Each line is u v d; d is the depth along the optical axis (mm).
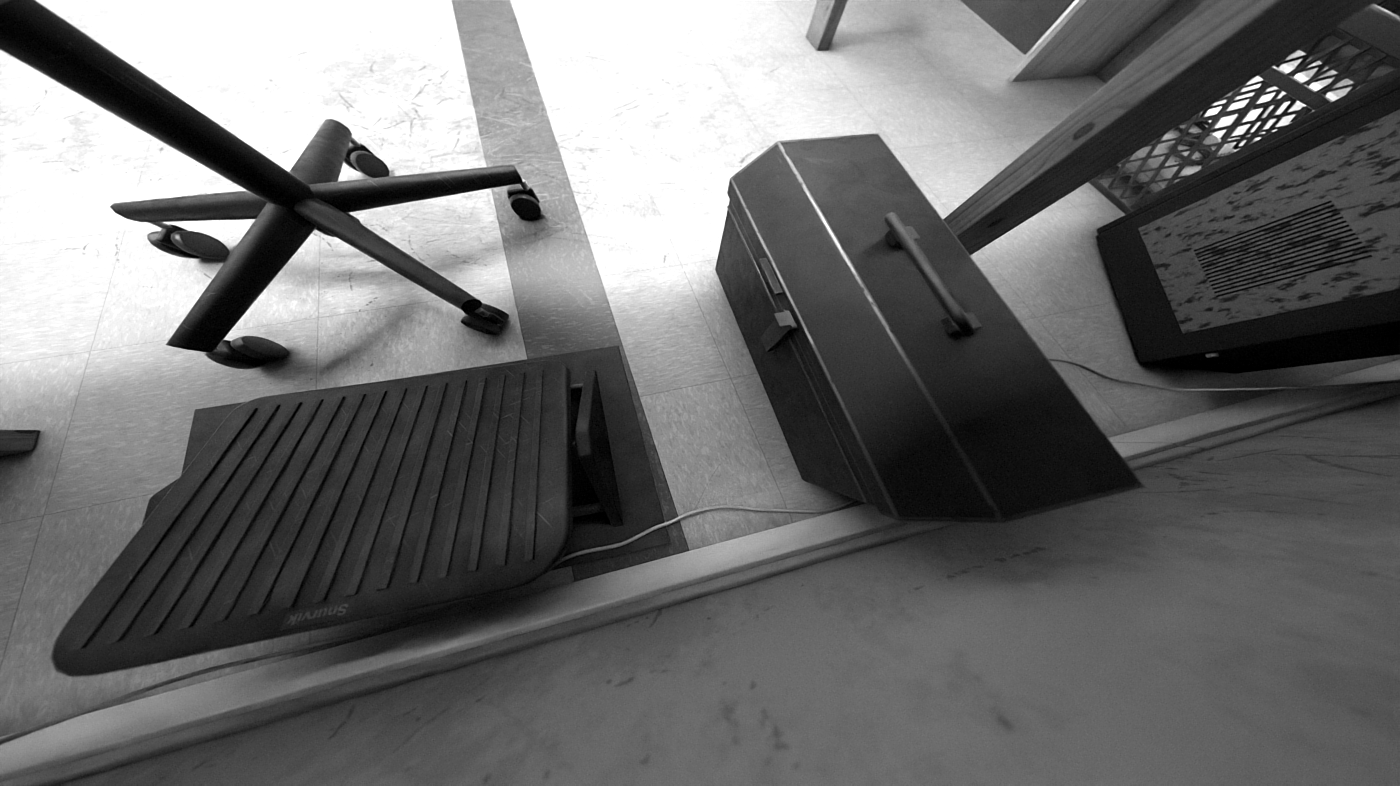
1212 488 274
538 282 490
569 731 171
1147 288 501
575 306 479
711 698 172
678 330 475
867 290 246
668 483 398
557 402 341
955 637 177
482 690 220
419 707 217
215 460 297
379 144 572
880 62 762
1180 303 462
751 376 455
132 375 406
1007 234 585
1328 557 175
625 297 489
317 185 368
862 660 175
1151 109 212
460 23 718
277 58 639
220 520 263
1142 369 498
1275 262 390
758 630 219
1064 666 147
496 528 262
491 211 533
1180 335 457
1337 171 362
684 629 239
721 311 491
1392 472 240
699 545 375
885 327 236
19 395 390
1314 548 184
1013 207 304
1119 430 459
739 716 158
